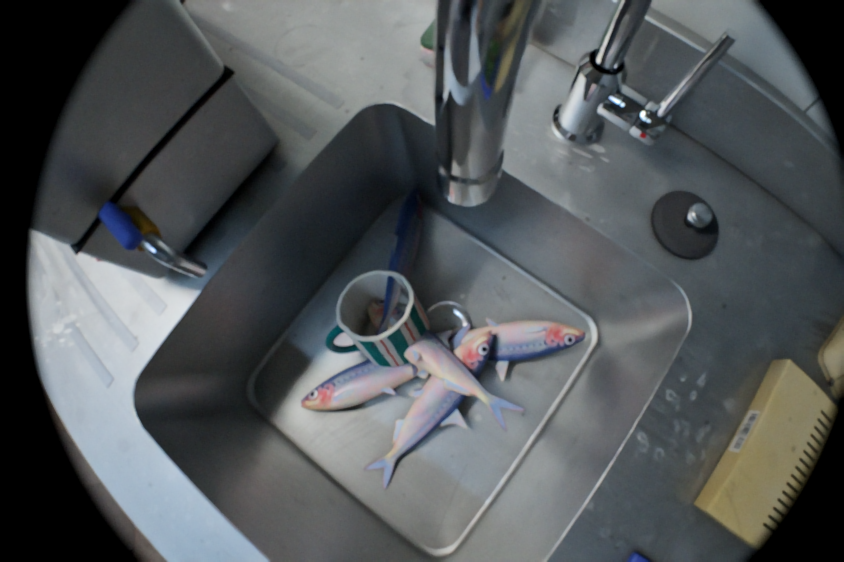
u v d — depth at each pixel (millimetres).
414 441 450
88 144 193
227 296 361
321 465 463
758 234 320
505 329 470
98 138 198
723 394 287
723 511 244
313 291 510
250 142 314
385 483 455
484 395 401
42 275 335
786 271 310
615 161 342
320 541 332
